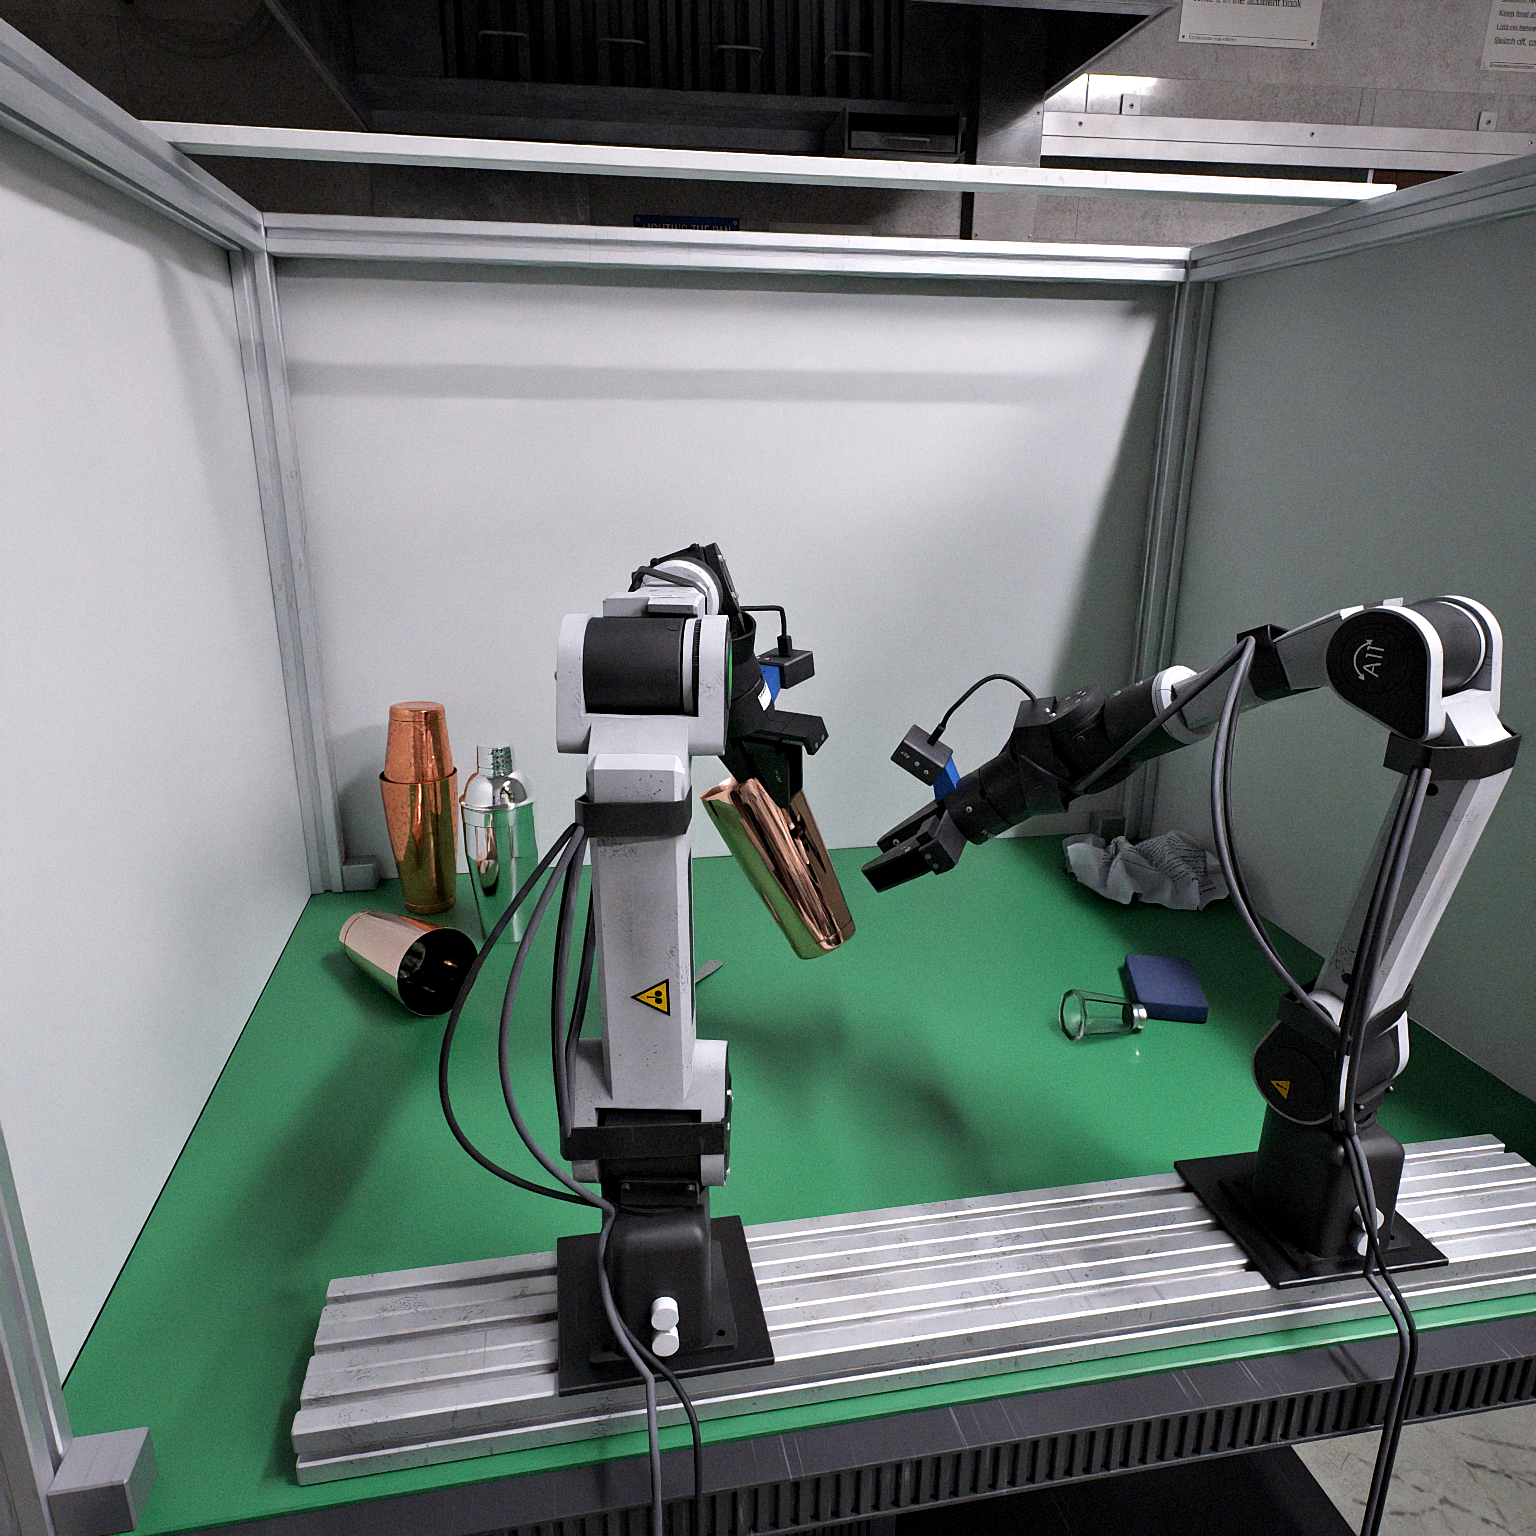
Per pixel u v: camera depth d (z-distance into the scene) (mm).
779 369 1379
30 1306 585
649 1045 630
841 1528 1185
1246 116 2274
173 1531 611
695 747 589
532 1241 823
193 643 1018
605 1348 669
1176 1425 692
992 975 1226
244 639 1183
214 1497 628
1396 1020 735
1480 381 1021
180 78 1976
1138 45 2206
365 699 1405
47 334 754
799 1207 860
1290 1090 737
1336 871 1244
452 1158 916
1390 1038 753
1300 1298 739
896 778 1576
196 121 1999
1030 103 1770
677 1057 634
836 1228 781
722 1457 656
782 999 1172
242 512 1202
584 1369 656
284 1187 880
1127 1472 695
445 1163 909
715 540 1427
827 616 1486
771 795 973
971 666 1546
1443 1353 734
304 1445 625
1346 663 658
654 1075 638
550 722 1458
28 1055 676
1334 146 2256
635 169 982
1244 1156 851
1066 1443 680
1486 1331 752
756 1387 680
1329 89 2283
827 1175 897
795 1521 660
